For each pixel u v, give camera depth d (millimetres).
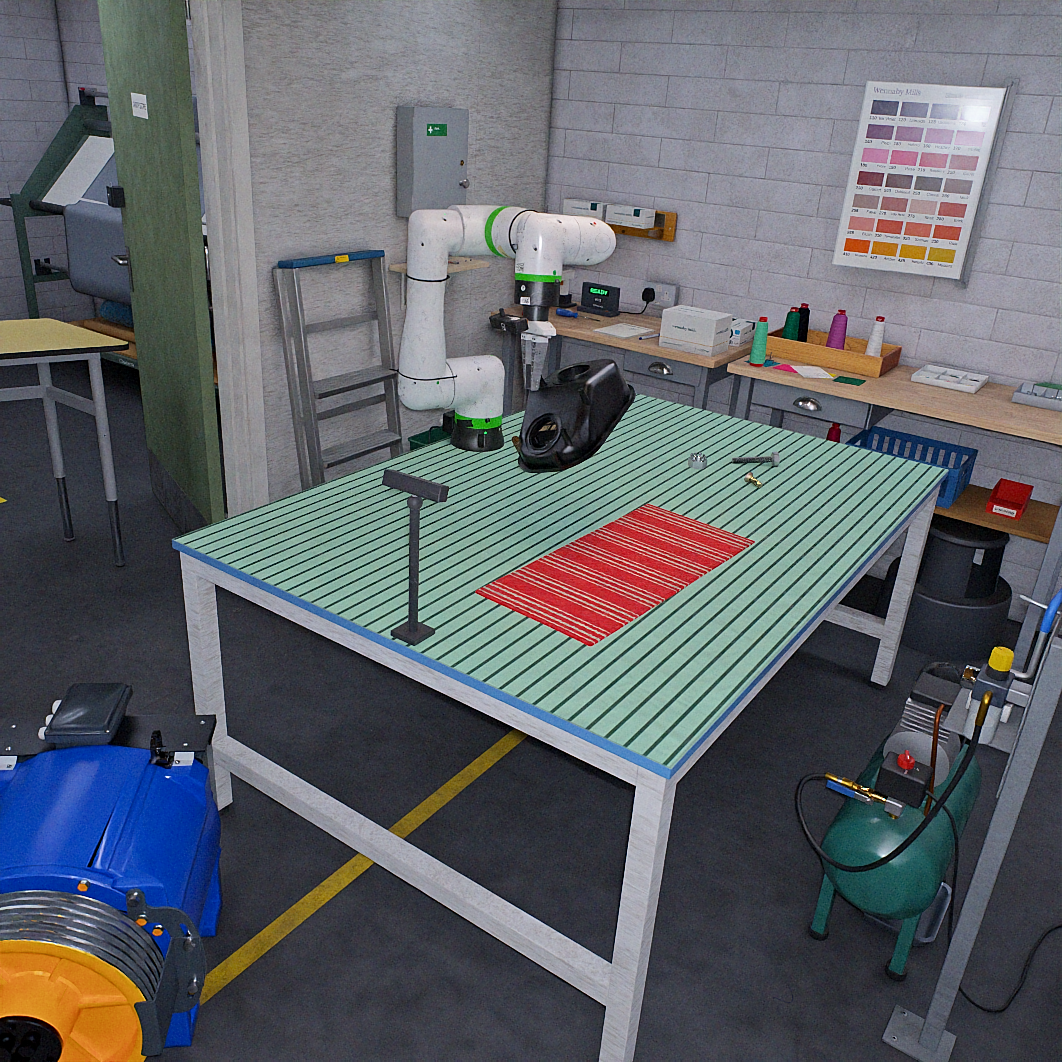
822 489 2601
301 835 2338
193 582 2104
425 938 2080
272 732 2695
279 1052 1818
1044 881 2356
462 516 2289
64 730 1898
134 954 1607
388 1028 1878
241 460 3220
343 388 3270
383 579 1975
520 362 4372
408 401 2565
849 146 3396
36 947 1513
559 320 3846
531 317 2113
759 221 3662
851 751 2783
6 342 3110
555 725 1587
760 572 2115
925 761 1986
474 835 2374
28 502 3980
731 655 1789
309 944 2047
